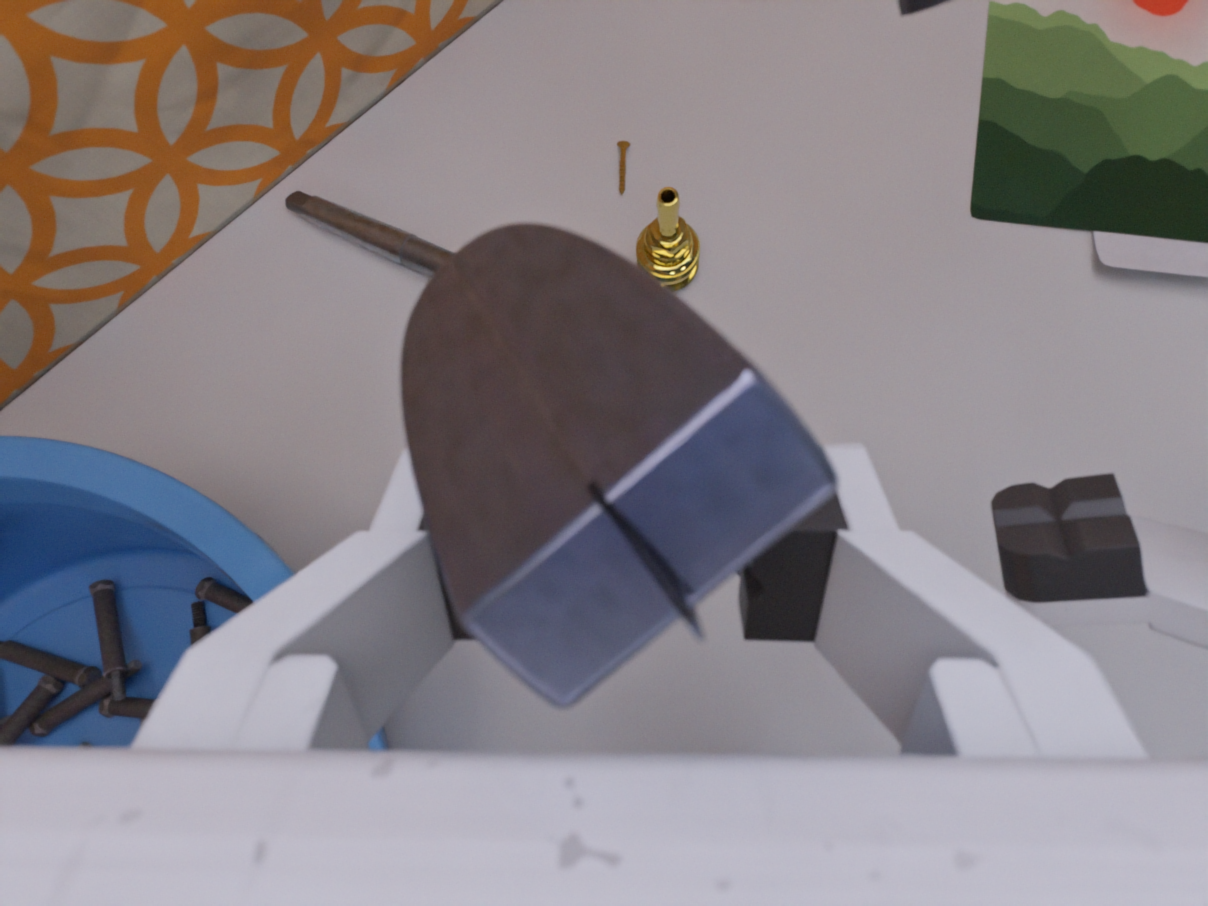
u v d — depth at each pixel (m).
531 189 0.432
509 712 0.384
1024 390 0.394
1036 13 0.428
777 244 0.416
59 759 0.050
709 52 0.439
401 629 0.080
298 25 0.374
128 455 0.421
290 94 0.402
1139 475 0.383
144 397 0.426
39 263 0.377
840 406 0.399
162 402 0.425
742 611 0.090
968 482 0.388
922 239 0.411
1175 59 0.418
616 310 0.053
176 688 0.063
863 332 0.405
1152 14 0.423
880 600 0.075
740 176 0.424
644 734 0.378
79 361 0.433
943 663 0.063
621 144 0.426
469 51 0.450
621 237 0.423
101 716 0.395
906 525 0.386
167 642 0.399
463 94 0.445
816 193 0.420
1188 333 0.393
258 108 0.395
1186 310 0.395
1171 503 0.379
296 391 0.421
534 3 0.452
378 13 0.401
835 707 0.374
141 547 0.399
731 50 0.438
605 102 0.438
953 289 0.405
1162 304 0.396
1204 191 0.403
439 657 0.088
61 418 0.428
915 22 0.433
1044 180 0.411
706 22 0.442
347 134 0.446
